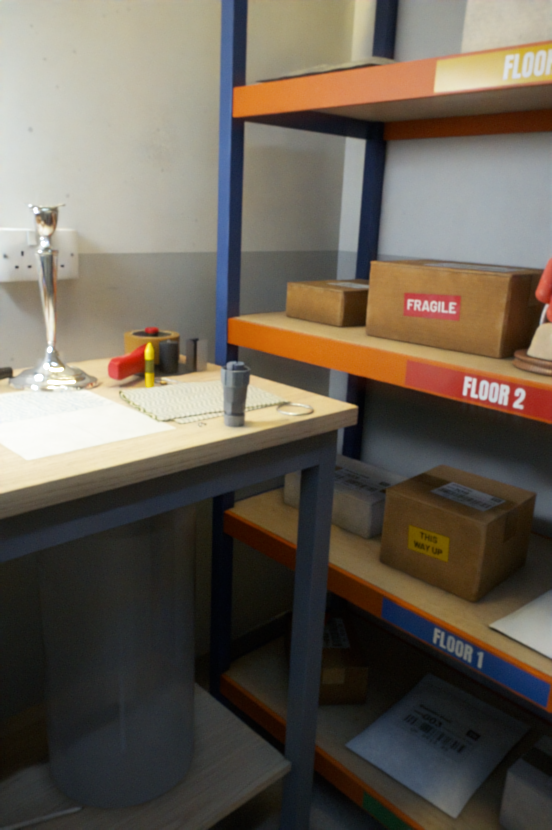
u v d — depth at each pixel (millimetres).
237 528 1467
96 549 1441
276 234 1568
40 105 1146
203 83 1345
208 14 1316
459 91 930
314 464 1069
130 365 1132
